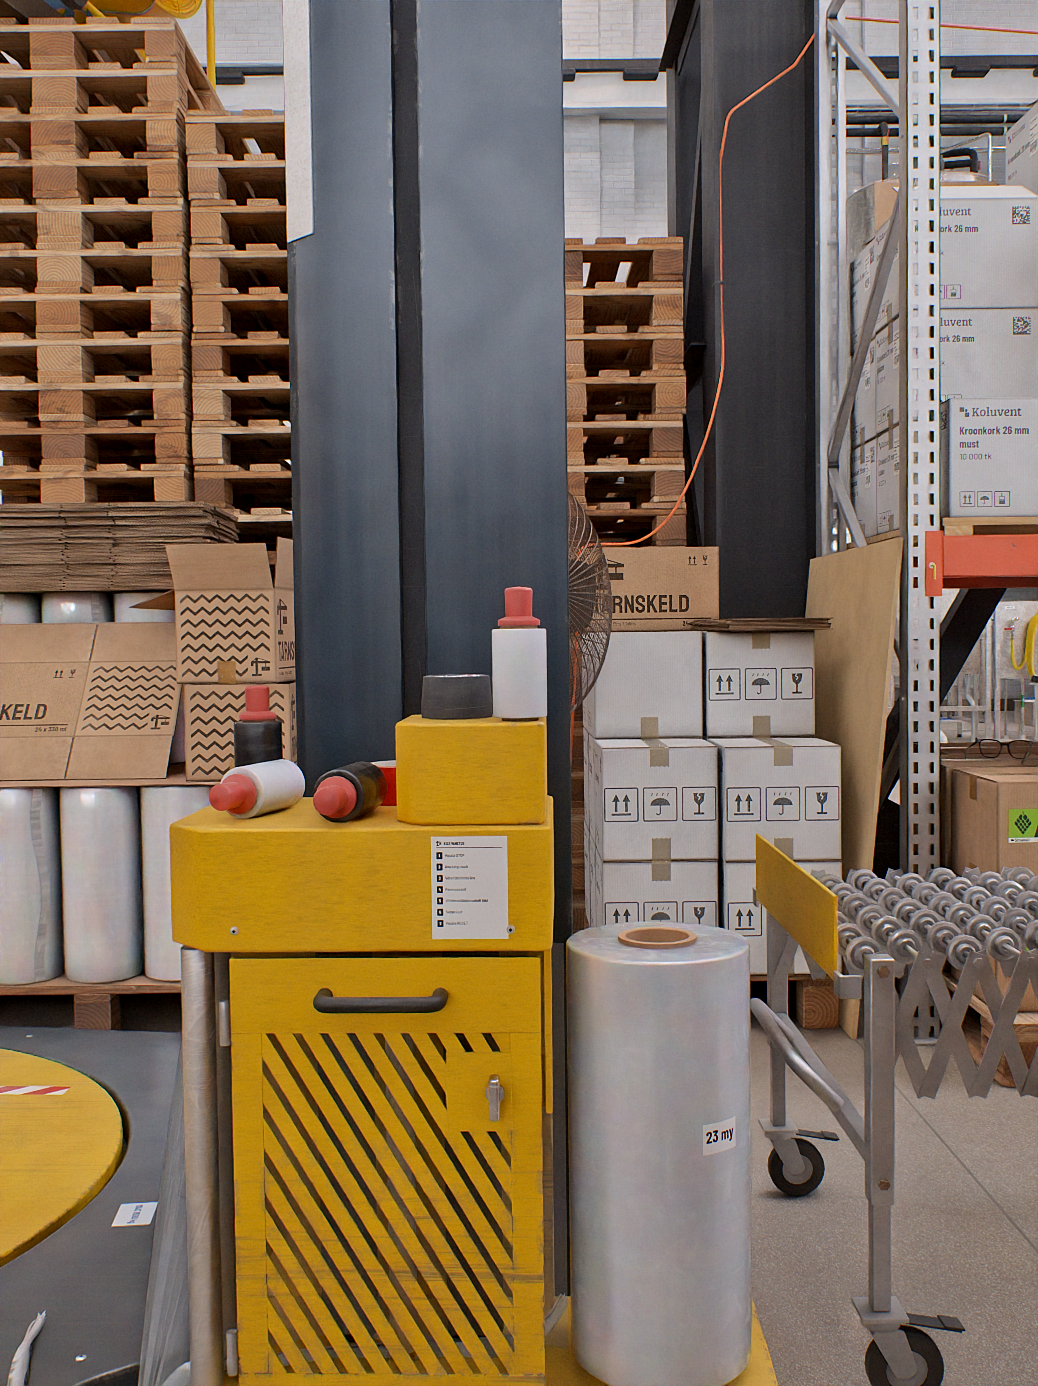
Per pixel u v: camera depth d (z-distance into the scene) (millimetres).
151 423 4413
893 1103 1734
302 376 1830
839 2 3990
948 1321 1762
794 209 4398
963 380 3590
